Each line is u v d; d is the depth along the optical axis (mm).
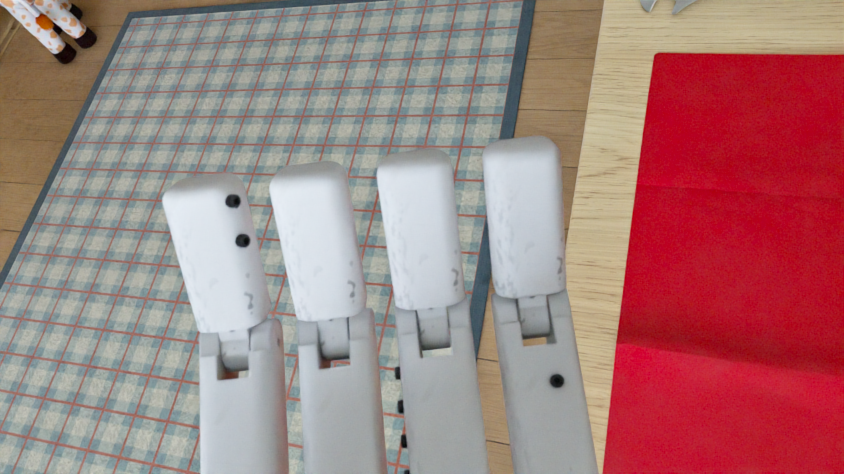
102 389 1498
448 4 1734
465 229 1415
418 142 1557
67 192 1829
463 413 119
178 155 1770
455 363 122
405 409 122
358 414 120
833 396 424
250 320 123
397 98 1638
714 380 448
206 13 2014
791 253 473
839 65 528
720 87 550
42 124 2007
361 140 1610
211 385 124
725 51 565
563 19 1606
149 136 1837
